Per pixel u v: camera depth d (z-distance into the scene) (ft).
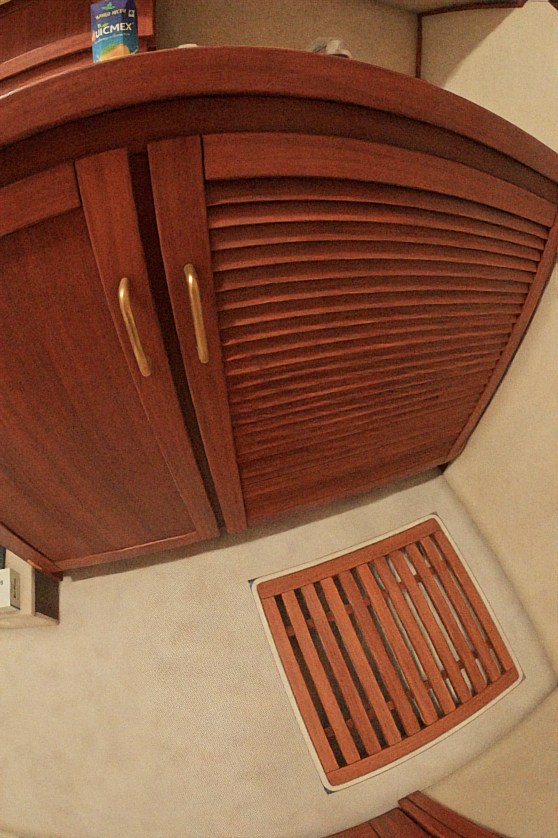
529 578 1.951
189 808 1.114
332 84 0.520
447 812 0.744
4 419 1.011
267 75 0.477
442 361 1.637
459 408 2.056
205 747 1.472
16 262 0.662
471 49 0.794
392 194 0.875
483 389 1.986
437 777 1.193
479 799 0.731
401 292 1.221
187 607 2.184
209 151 0.637
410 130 0.716
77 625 1.992
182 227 0.781
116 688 1.702
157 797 1.146
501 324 1.563
